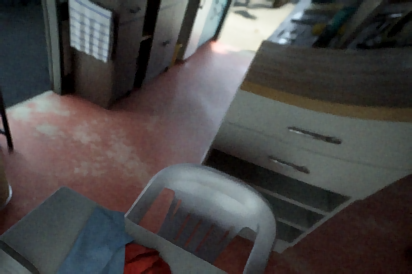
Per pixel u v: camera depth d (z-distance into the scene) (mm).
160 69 3275
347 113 1132
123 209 1828
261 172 1617
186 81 3470
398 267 1904
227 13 4450
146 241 778
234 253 1744
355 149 1212
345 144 1210
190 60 3985
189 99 3145
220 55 4335
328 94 1170
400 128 1141
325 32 1771
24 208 1682
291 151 1300
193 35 3687
